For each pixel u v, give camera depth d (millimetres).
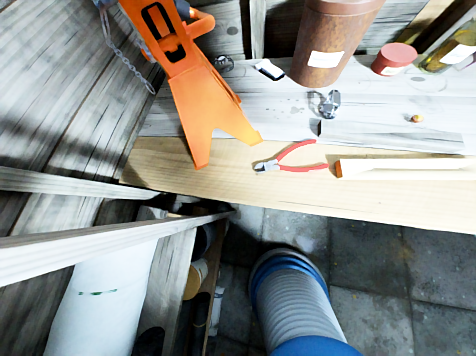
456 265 749
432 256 787
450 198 213
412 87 291
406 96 286
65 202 273
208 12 336
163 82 458
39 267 94
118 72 346
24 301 220
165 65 141
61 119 255
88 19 266
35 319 234
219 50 438
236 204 1126
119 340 235
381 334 720
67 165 270
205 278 653
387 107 286
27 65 201
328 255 902
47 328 252
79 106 280
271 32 366
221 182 300
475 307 674
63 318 195
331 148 280
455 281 727
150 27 122
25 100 205
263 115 336
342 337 409
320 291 606
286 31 358
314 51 257
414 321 709
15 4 177
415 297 743
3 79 181
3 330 196
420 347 670
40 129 228
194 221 372
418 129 240
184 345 565
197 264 621
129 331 256
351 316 774
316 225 975
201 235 750
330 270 872
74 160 282
